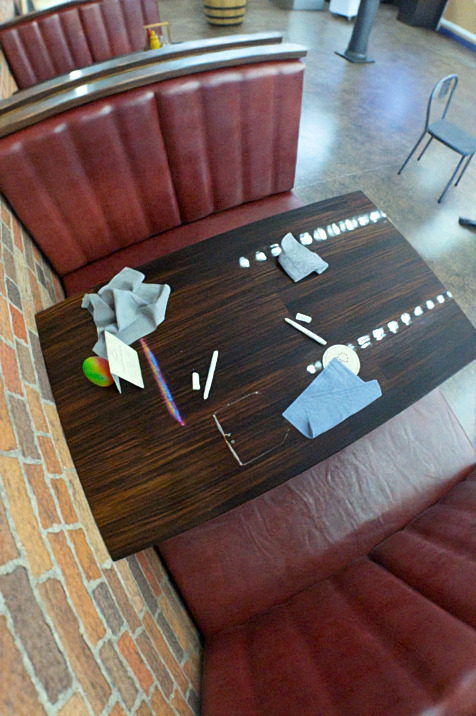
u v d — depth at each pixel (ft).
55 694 0.866
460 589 1.658
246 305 2.820
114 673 1.274
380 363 2.643
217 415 2.466
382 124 8.240
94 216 3.533
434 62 11.283
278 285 2.904
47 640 1.035
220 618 2.681
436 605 1.697
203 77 2.775
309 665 1.705
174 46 2.877
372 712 1.123
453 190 7.189
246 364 2.621
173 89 2.714
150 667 1.606
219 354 2.649
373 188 6.979
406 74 10.185
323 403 2.504
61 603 1.280
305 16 12.982
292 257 2.922
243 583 2.823
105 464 2.303
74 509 1.960
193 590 2.782
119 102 2.604
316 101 8.587
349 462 3.282
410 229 6.514
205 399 2.510
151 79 2.605
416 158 7.627
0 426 1.577
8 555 1.138
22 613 1.008
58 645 1.073
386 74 9.975
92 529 2.050
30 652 0.909
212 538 2.986
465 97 9.848
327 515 3.078
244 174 4.075
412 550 2.438
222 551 2.941
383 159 7.484
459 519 2.447
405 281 2.968
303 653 1.849
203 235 4.355
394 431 3.406
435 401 3.534
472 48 13.143
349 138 7.790
